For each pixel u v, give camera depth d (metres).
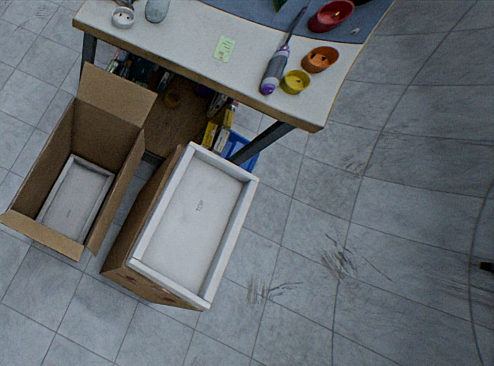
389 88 1.805
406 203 1.600
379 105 1.773
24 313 1.331
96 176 1.517
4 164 1.538
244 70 0.832
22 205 1.065
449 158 1.678
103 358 1.296
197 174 0.980
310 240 1.514
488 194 1.624
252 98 0.807
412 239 1.545
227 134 1.260
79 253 0.838
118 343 1.318
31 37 1.793
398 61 1.853
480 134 1.716
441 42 1.876
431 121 1.741
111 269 1.075
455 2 1.938
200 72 0.819
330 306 1.422
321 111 0.804
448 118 1.744
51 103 1.663
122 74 1.355
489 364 1.411
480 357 1.416
